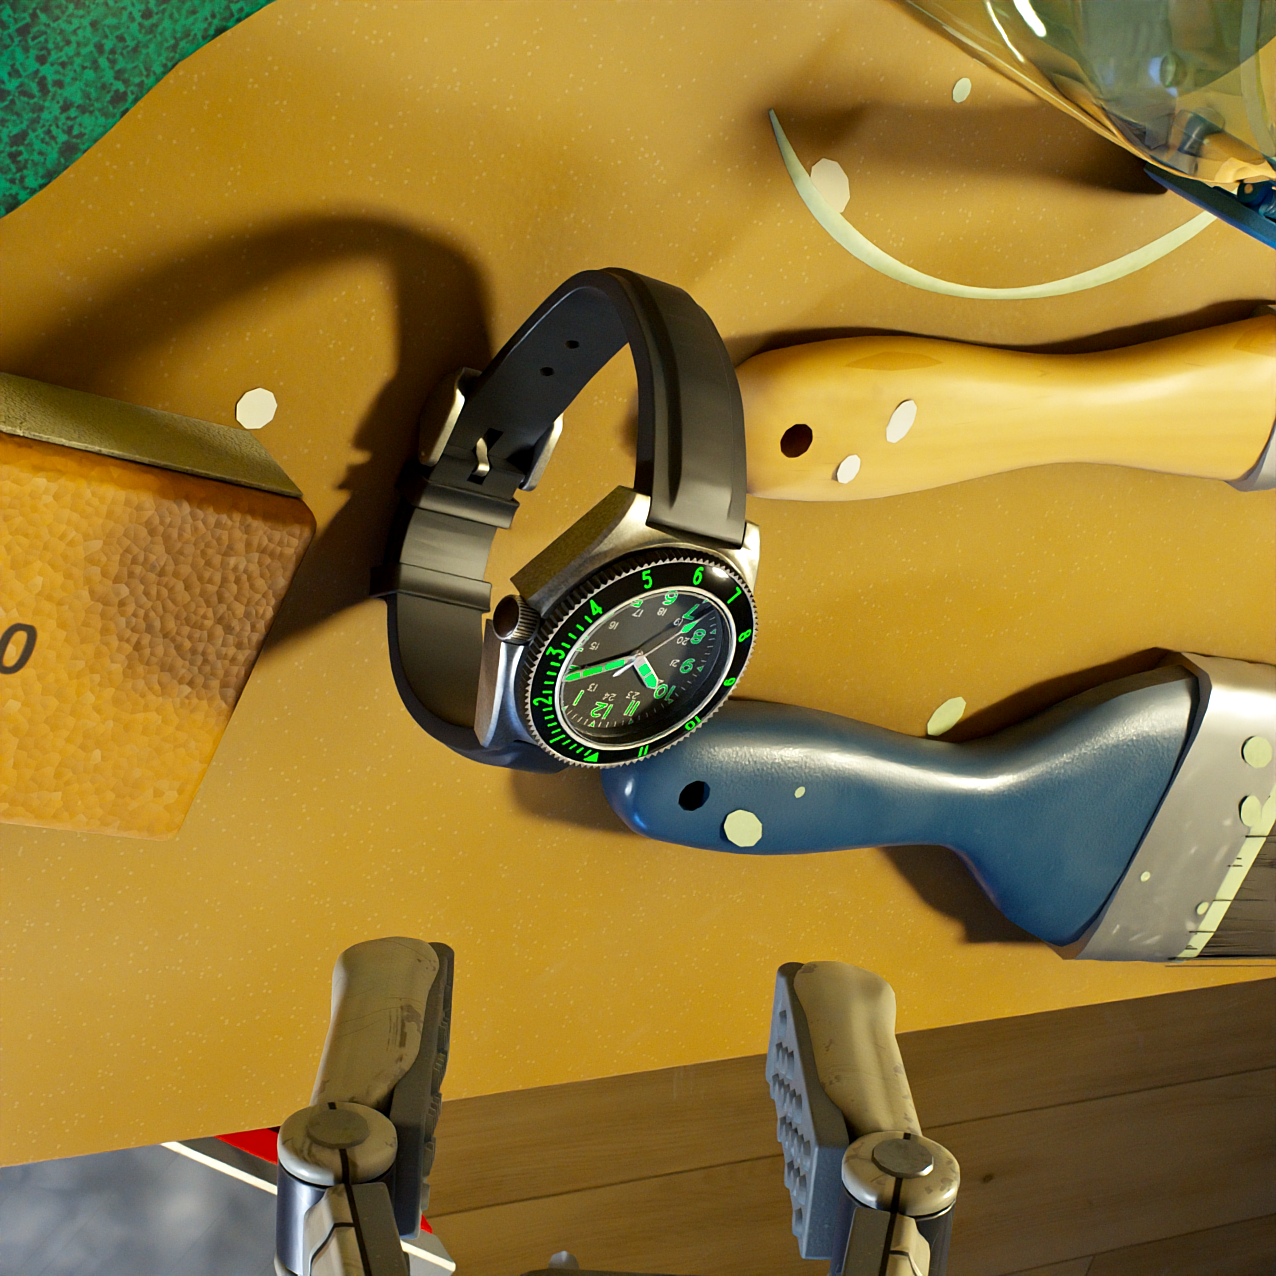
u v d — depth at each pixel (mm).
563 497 453
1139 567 545
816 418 453
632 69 414
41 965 447
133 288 388
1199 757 559
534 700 384
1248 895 598
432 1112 265
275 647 437
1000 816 536
